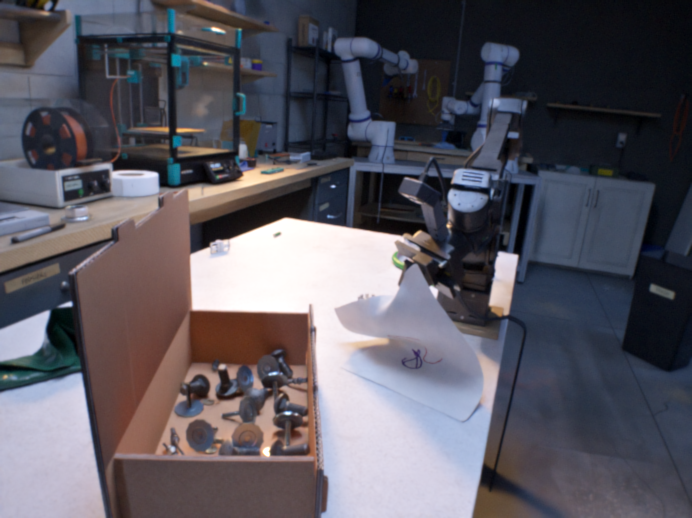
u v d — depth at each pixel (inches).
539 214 155.47
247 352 28.66
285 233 59.86
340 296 41.16
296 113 140.13
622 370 93.68
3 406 23.26
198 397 25.28
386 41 174.37
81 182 47.46
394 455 22.40
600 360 97.37
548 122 165.03
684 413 79.61
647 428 75.14
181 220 24.92
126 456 15.85
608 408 80.41
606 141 160.78
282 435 22.86
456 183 27.42
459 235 28.49
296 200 95.08
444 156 156.44
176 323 24.54
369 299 30.61
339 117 175.75
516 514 57.07
